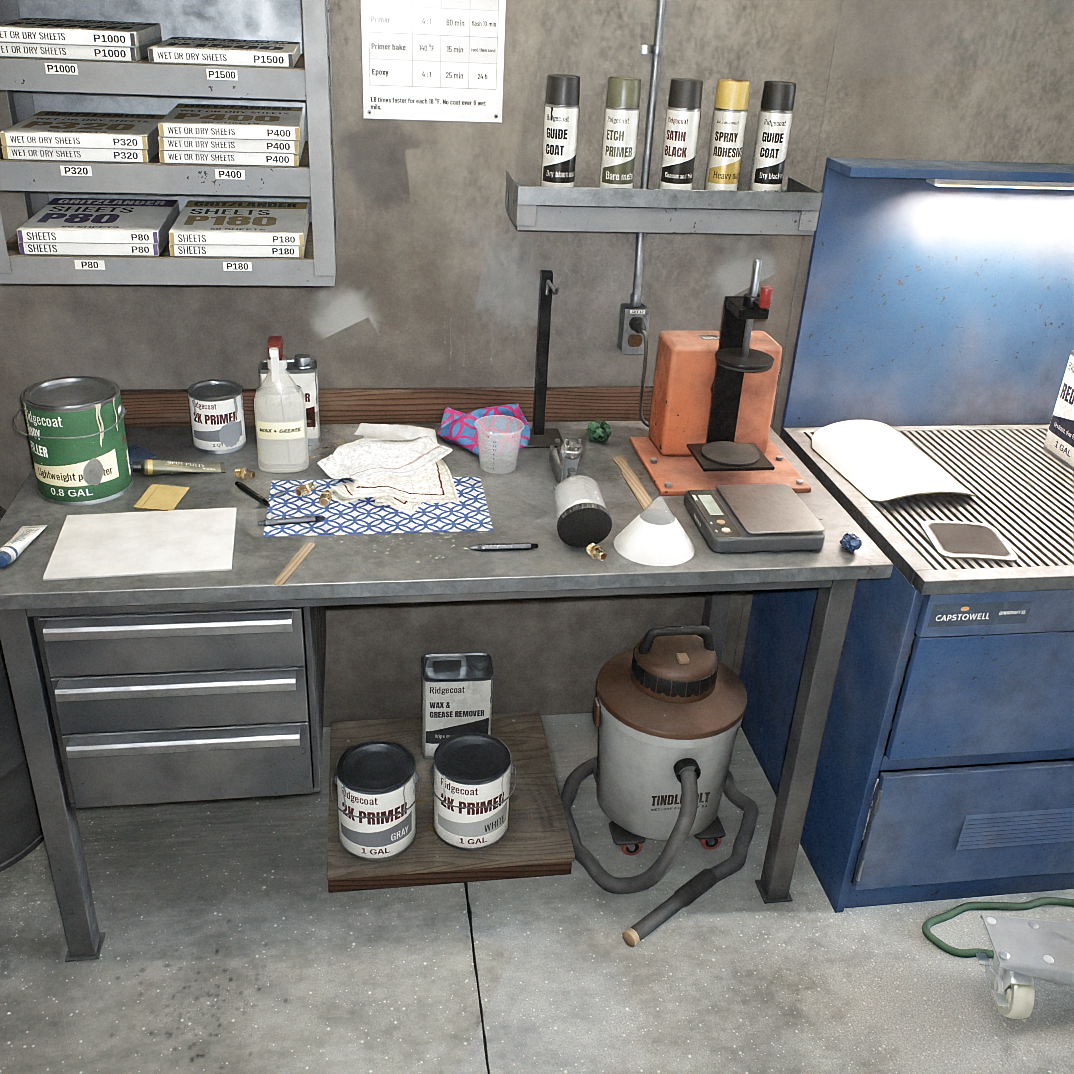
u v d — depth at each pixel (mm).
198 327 2297
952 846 2282
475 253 2310
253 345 2332
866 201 2337
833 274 2405
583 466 2265
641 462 2298
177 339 2302
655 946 2251
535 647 2817
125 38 1747
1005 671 2070
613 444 2378
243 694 1919
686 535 1948
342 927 2256
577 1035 2054
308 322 2326
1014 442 2558
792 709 2561
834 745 2333
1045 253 2456
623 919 2311
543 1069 1987
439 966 2180
